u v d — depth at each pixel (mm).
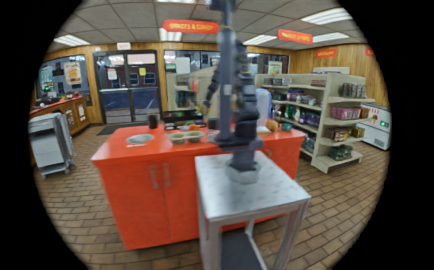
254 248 1031
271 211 541
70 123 3494
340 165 2191
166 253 1139
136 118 4908
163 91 4830
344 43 3753
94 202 1624
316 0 1754
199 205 945
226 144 562
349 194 1663
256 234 1296
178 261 1081
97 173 2180
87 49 3922
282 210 551
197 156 956
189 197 1034
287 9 2204
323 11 2035
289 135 1110
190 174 982
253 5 2164
